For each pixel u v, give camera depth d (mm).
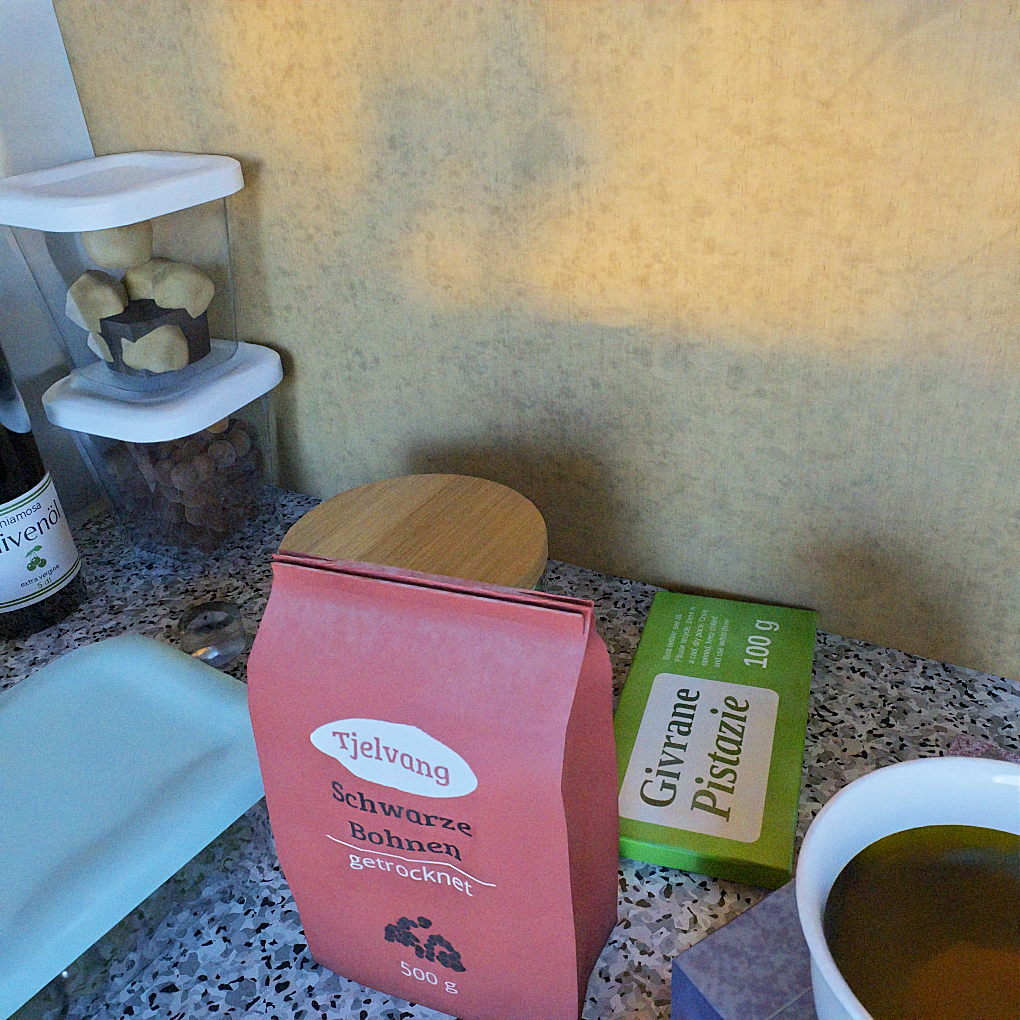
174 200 445
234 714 347
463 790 249
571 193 422
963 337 367
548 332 462
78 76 540
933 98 335
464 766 245
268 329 560
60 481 589
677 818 356
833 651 449
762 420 427
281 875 361
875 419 400
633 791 369
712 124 377
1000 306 356
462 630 254
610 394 461
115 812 314
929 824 226
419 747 250
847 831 216
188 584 534
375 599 264
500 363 486
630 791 369
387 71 439
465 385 504
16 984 264
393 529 406
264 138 494
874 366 390
